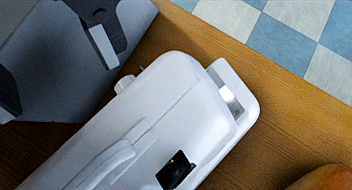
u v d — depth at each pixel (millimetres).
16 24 304
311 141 467
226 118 277
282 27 1348
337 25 1353
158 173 241
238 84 424
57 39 352
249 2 1391
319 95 492
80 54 397
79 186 220
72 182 221
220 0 1394
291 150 462
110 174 244
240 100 412
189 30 531
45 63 350
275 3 1390
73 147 253
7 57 303
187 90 270
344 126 475
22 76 328
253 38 1329
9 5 312
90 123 262
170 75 274
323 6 1386
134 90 270
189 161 257
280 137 469
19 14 308
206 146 263
